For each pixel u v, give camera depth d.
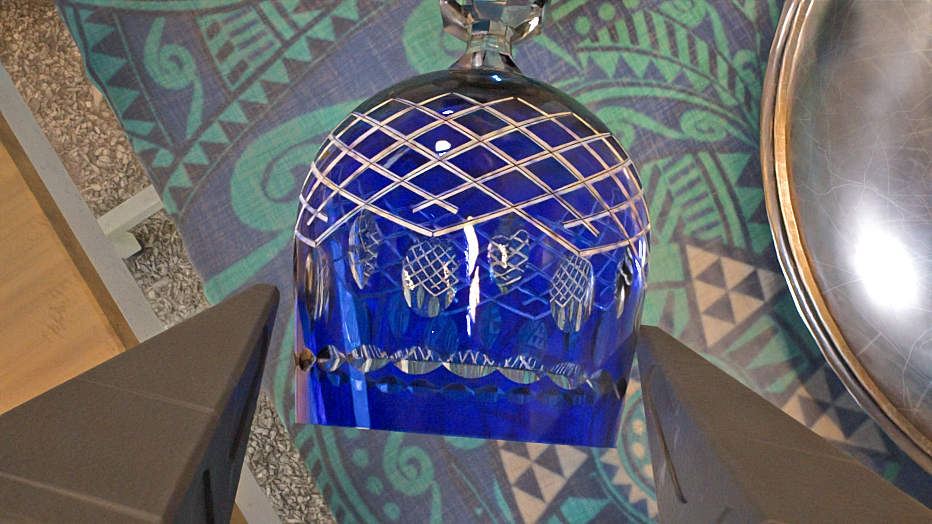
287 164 0.272
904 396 0.221
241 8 0.280
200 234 0.270
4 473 0.069
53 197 0.279
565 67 0.274
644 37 0.274
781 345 0.262
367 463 0.261
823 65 0.225
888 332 0.214
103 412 0.081
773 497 0.085
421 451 0.261
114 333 0.255
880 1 0.213
